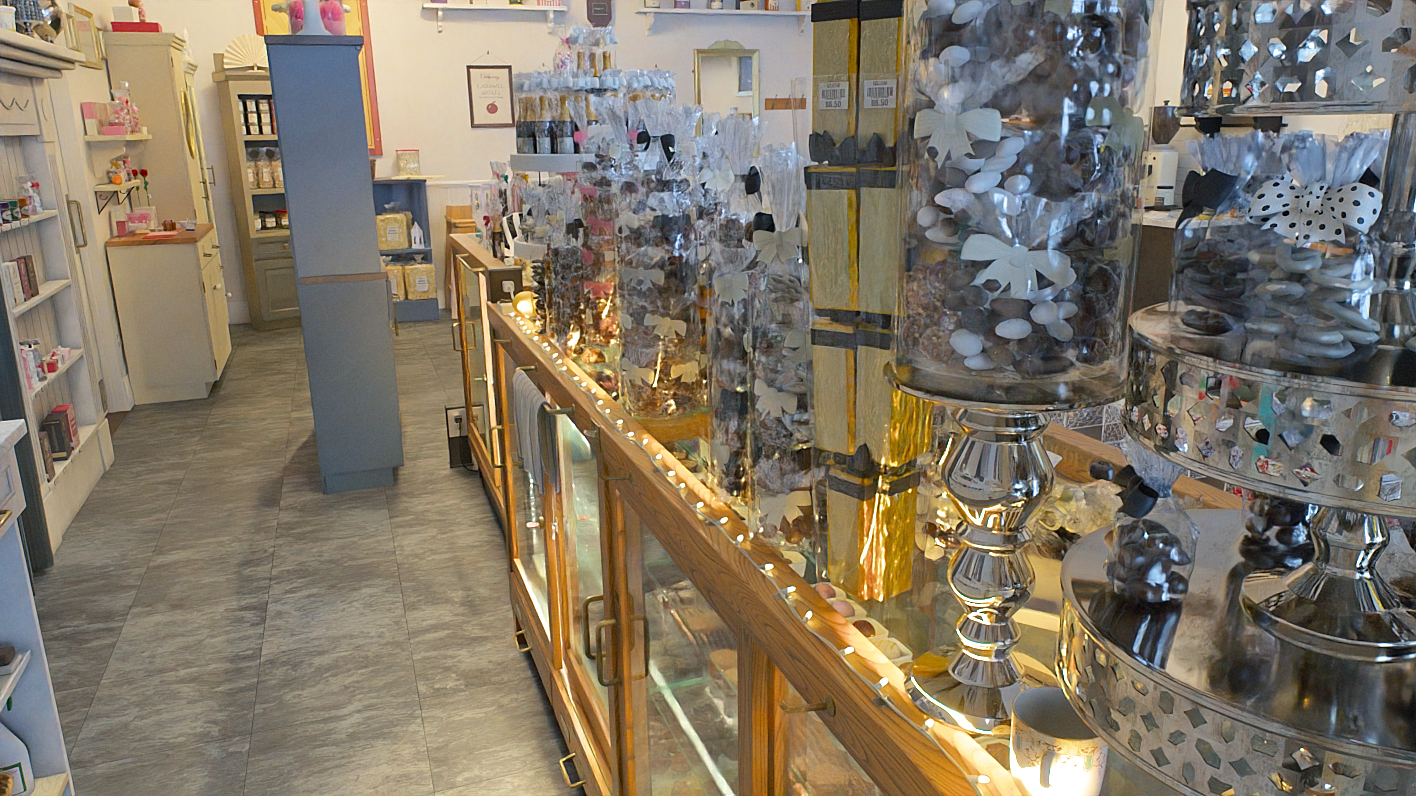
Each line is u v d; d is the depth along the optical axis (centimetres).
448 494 409.6
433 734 248.0
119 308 539.1
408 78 780.8
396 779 231.2
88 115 516.8
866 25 81.5
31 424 350.9
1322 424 47.5
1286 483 49.2
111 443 458.1
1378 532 57.3
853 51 82.9
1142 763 55.4
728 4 853.2
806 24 881.3
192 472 441.9
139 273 538.4
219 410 539.1
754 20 864.3
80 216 505.8
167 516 391.9
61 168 498.7
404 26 771.0
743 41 865.5
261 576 337.7
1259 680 52.9
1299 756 62.5
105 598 324.0
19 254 386.2
